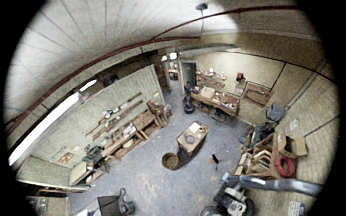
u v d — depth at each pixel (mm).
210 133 2743
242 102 2353
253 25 713
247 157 1683
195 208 1263
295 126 706
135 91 2567
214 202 1260
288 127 890
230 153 2048
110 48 1086
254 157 1170
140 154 2687
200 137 1973
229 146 2212
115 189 1790
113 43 911
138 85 2540
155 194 1669
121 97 2310
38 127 205
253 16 431
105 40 659
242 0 240
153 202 1507
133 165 2402
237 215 461
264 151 950
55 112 289
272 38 747
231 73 2110
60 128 1193
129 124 2626
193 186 1685
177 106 4222
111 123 2207
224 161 1943
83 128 1728
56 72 505
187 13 569
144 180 1998
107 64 1547
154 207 1404
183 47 520
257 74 1489
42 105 700
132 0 239
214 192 1438
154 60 4831
